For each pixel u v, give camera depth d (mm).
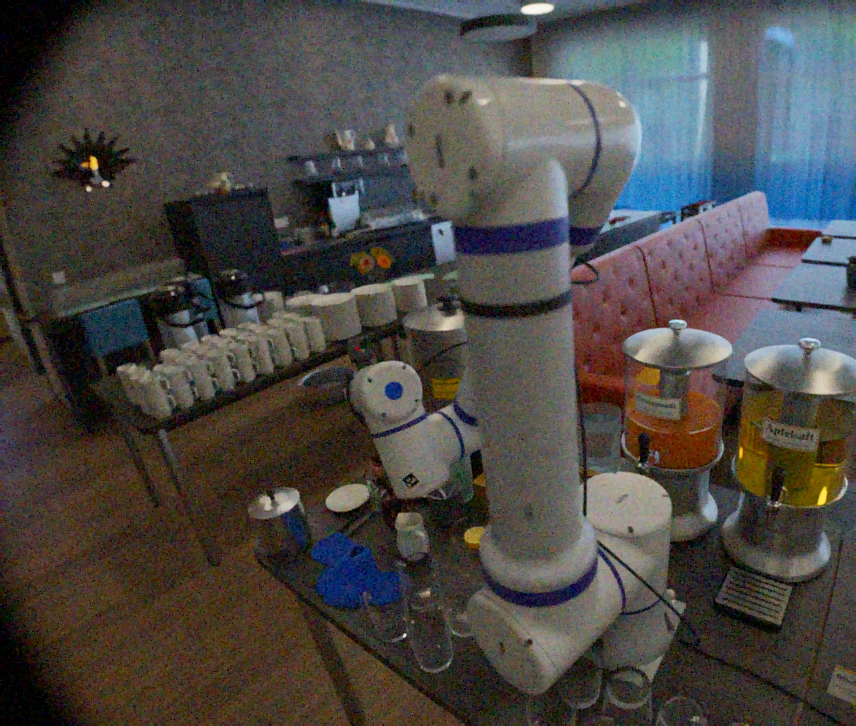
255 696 1579
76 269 3493
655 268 3053
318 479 2756
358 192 5029
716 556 1064
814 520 945
